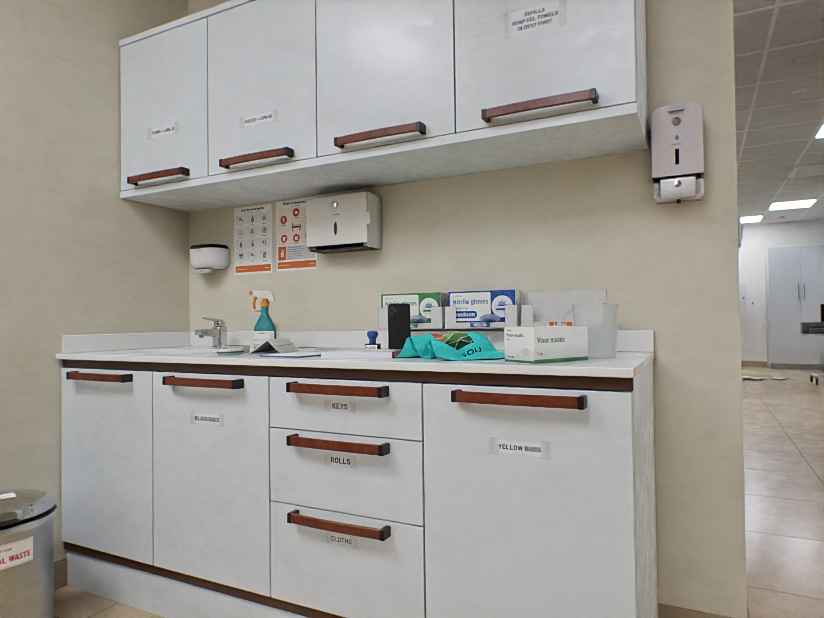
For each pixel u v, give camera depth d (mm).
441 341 1567
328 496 1529
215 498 1717
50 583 1696
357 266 2193
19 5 1973
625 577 1186
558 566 1249
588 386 1231
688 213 1672
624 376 1175
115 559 1940
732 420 1614
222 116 2049
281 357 1670
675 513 1678
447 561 1370
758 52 3747
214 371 1733
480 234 1966
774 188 7754
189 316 2602
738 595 1602
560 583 1247
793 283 9993
